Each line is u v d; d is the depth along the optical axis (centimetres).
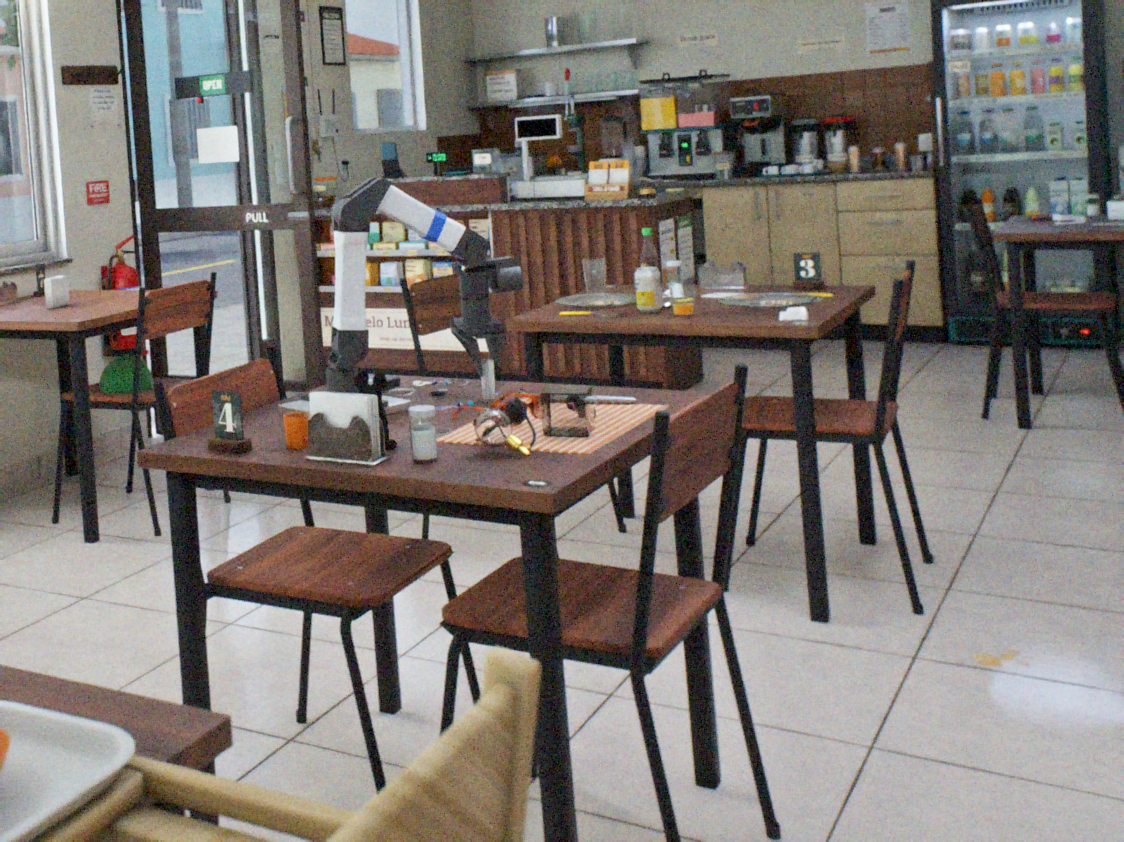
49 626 378.5
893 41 767.7
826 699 302.6
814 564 345.4
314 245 560.9
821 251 738.7
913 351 698.8
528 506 204.5
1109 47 713.9
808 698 303.5
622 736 289.7
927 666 317.4
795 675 315.6
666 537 419.9
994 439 516.0
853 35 778.9
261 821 107.9
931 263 710.0
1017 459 487.0
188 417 273.1
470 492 209.9
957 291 701.7
